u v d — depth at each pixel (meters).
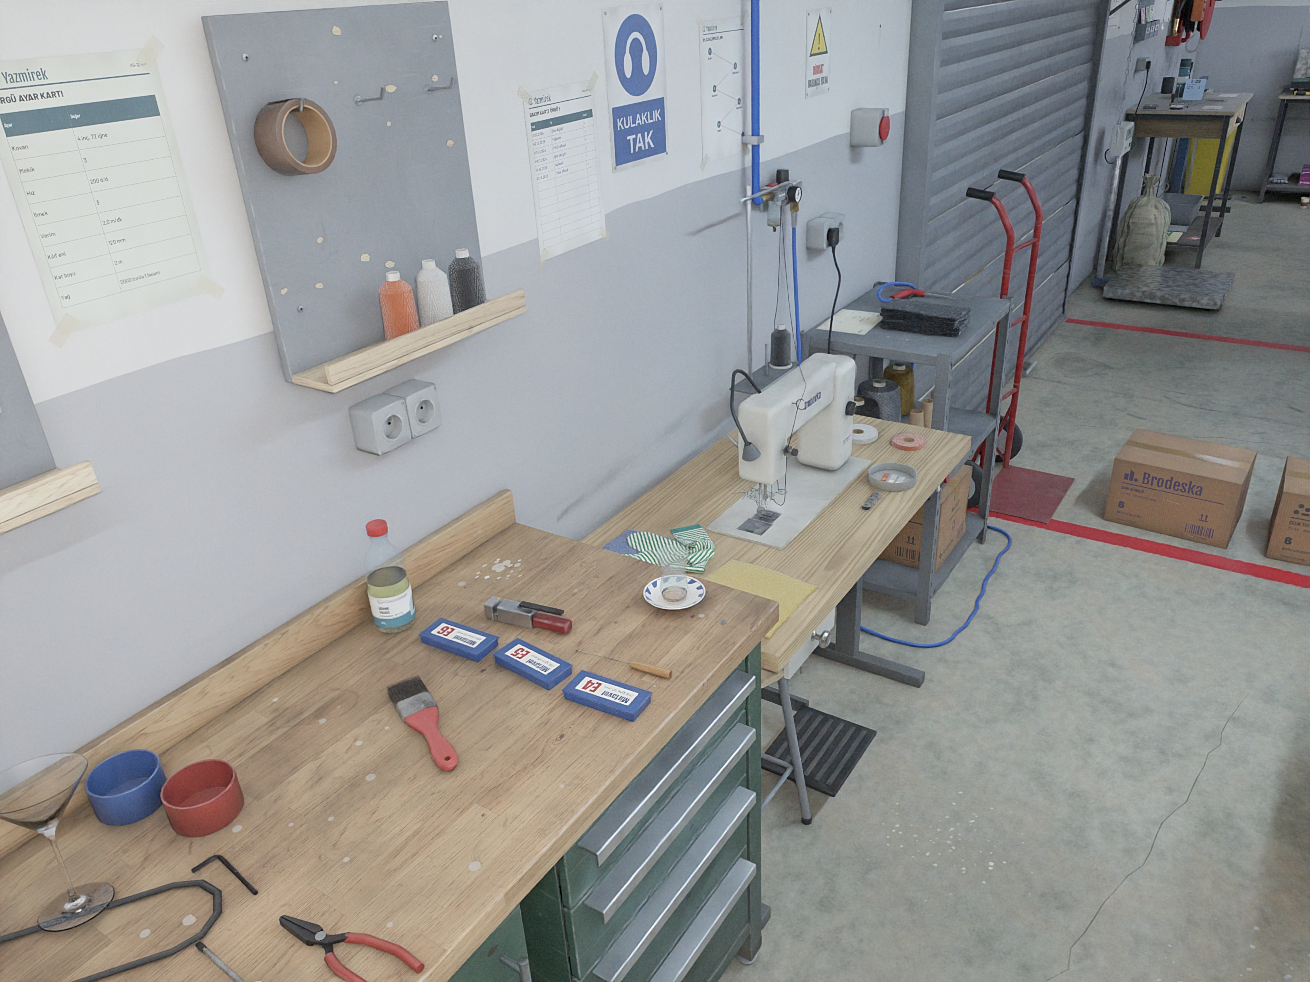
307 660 1.581
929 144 3.236
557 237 1.907
